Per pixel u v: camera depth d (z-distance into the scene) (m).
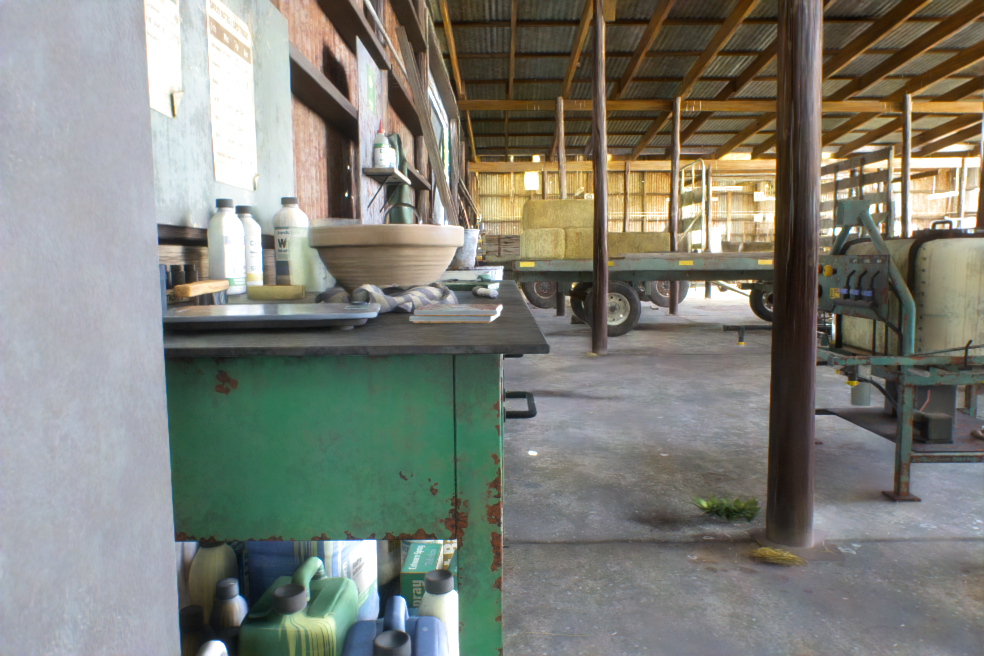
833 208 9.704
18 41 0.324
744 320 10.688
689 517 2.634
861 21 9.188
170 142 1.446
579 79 11.404
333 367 0.632
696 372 5.929
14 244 0.320
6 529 0.314
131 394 0.420
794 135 2.232
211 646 0.909
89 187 0.379
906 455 2.789
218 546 1.324
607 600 2.002
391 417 0.637
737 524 2.560
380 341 0.621
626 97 12.462
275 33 2.127
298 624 1.039
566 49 10.198
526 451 3.554
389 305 0.916
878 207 16.180
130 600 0.417
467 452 0.639
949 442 2.936
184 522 0.647
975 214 21.803
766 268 8.365
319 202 3.288
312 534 0.647
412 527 0.646
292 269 1.929
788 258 2.273
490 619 0.655
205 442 0.640
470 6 8.797
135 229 0.426
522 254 9.075
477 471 0.641
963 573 2.151
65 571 0.355
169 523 0.466
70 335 0.361
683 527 2.537
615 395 4.974
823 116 13.586
